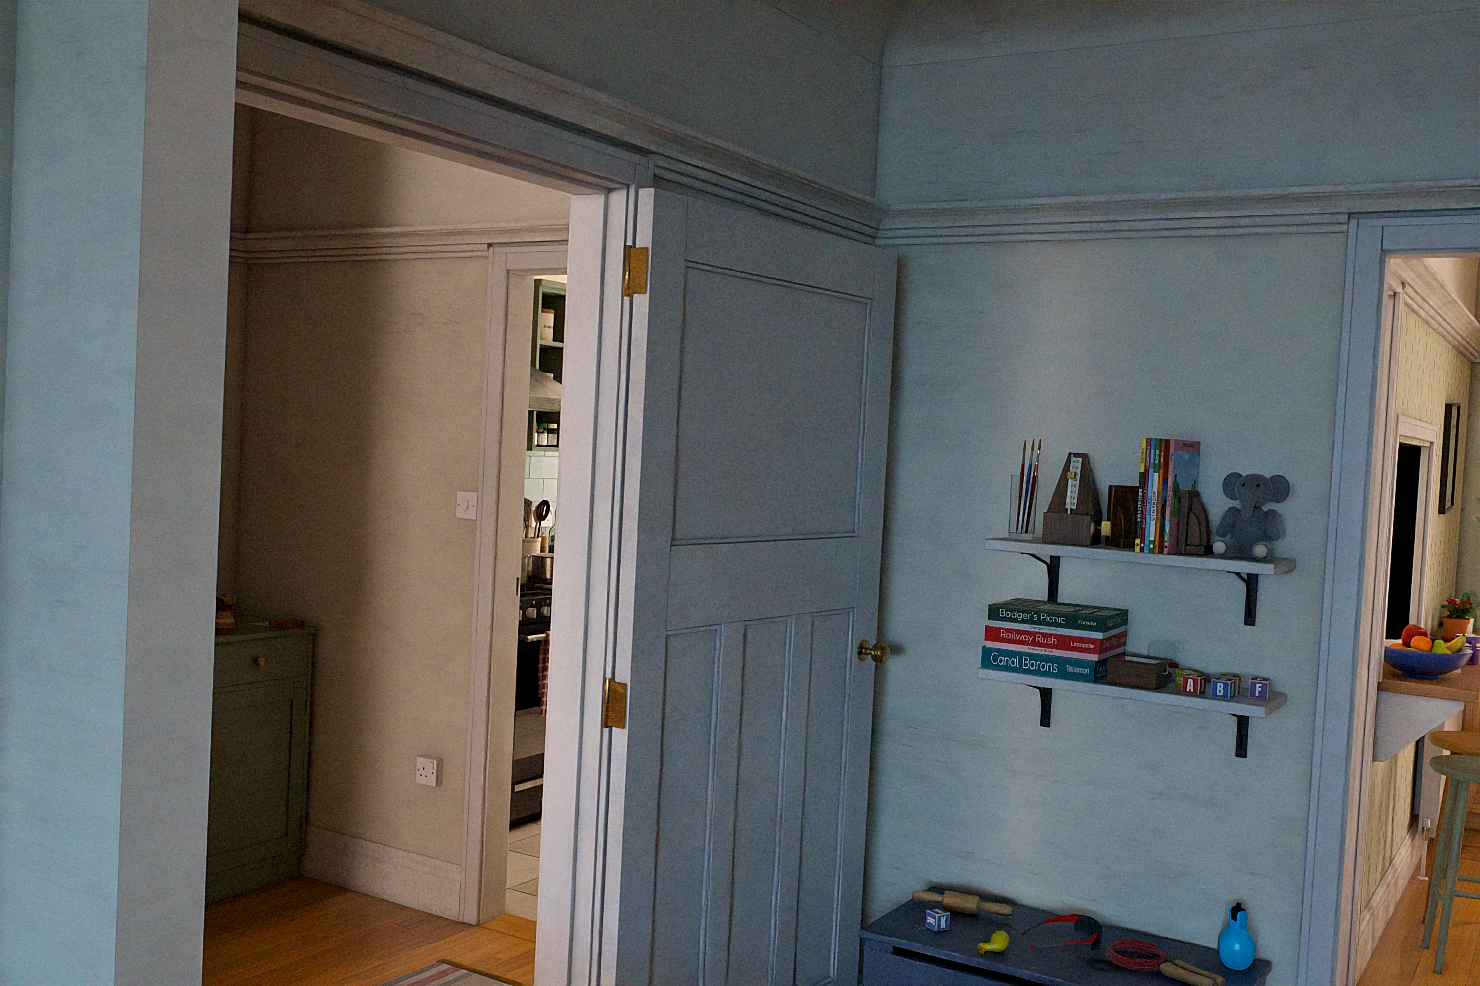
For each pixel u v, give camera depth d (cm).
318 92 212.0
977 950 315.2
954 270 359.0
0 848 174.8
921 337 363.9
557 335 628.8
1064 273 344.1
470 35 238.7
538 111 250.3
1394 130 305.9
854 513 344.1
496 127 243.3
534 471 637.2
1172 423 330.9
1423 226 301.6
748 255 301.0
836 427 335.2
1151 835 334.0
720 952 309.2
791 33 328.7
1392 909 501.6
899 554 367.4
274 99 210.9
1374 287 306.7
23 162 171.4
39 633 170.3
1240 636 323.2
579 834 285.5
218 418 170.4
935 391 361.9
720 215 292.4
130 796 163.4
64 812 167.9
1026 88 348.9
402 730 459.8
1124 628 334.0
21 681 172.3
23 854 172.3
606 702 281.3
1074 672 319.4
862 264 337.5
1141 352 334.5
